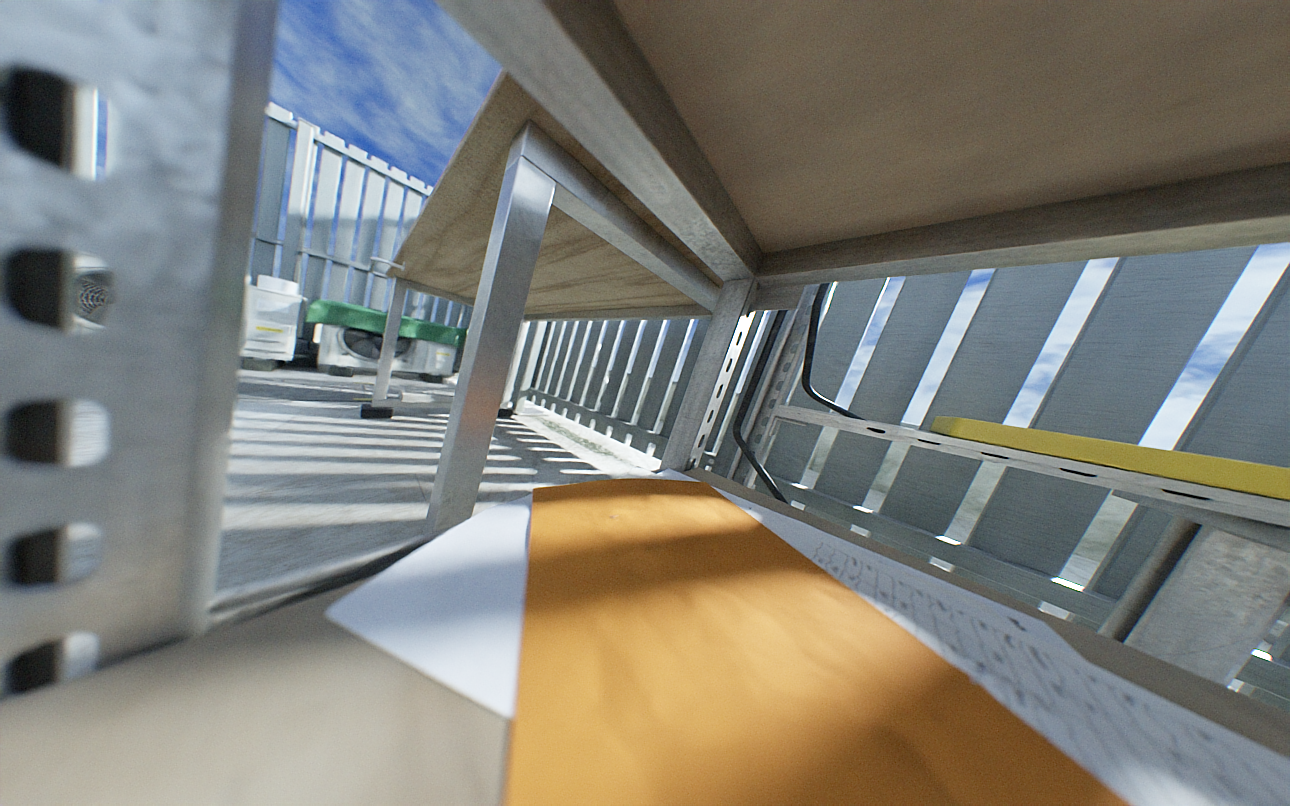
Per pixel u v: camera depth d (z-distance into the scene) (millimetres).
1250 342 353
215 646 93
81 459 546
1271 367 342
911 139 165
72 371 68
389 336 1069
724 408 825
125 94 62
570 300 911
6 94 67
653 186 203
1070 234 185
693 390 371
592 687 100
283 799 66
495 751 80
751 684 108
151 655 88
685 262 452
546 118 234
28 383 64
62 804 61
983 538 476
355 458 746
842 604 159
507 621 119
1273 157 142
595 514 211
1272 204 144
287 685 87
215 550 115
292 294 1672
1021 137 154
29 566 90
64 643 99
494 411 298
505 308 272
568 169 272
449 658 101
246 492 535
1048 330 455
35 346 64
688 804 76
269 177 1715
